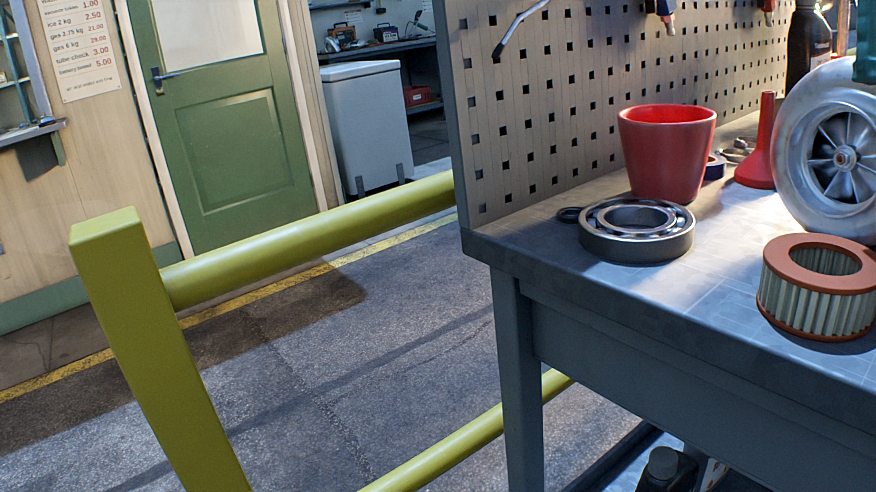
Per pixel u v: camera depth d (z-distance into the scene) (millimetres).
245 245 528
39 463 1381
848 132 379
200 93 2561
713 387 408
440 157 4182
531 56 538
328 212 588
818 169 425
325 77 3138
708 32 752
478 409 1499
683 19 700
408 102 5401
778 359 305
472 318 1960
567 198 603
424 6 5751
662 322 379
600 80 616
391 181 3551
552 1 536
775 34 923
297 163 3000
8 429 1536
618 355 491
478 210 548
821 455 336
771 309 333
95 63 2211
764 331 327
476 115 514
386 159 3482
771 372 312
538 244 499
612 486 849
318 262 2586
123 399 1681
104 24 2185
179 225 2653
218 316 2185
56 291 2336
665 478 621
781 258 331
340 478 1301
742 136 774
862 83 310
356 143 3315
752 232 464
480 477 1263
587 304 440
